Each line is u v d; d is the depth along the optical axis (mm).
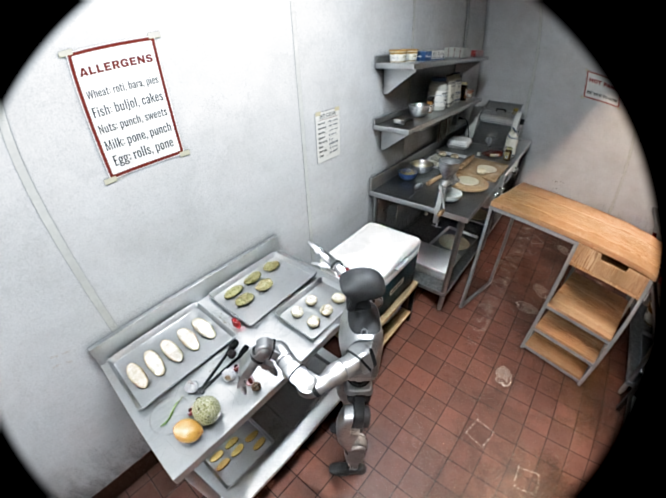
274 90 1369
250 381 1084
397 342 2285
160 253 1254
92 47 794
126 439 1449
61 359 1074
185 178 1215
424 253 2645
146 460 1602
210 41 1064
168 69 999
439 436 1714
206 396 966
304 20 1328
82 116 861
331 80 1612
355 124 1917
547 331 1927
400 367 2113
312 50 1435
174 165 1160
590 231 1572
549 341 2079
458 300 2581
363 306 974
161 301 1341
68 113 827
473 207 2030
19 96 697
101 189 990
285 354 911
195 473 963
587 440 1539
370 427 1798
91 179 954
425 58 1862
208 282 1472
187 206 1269
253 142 1396
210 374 1111
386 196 2262
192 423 925
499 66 3097
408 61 1820
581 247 1548
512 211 1821
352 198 2214
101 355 1176
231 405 1036
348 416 1174
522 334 2235
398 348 2241
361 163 2133
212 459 1471
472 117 3163
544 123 3084
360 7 1549
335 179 1975
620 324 2179
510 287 2654
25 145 768
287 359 901
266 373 1130
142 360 1205
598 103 2590
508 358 2084
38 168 821
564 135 3000
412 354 2190
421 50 2017
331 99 1670
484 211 3356
